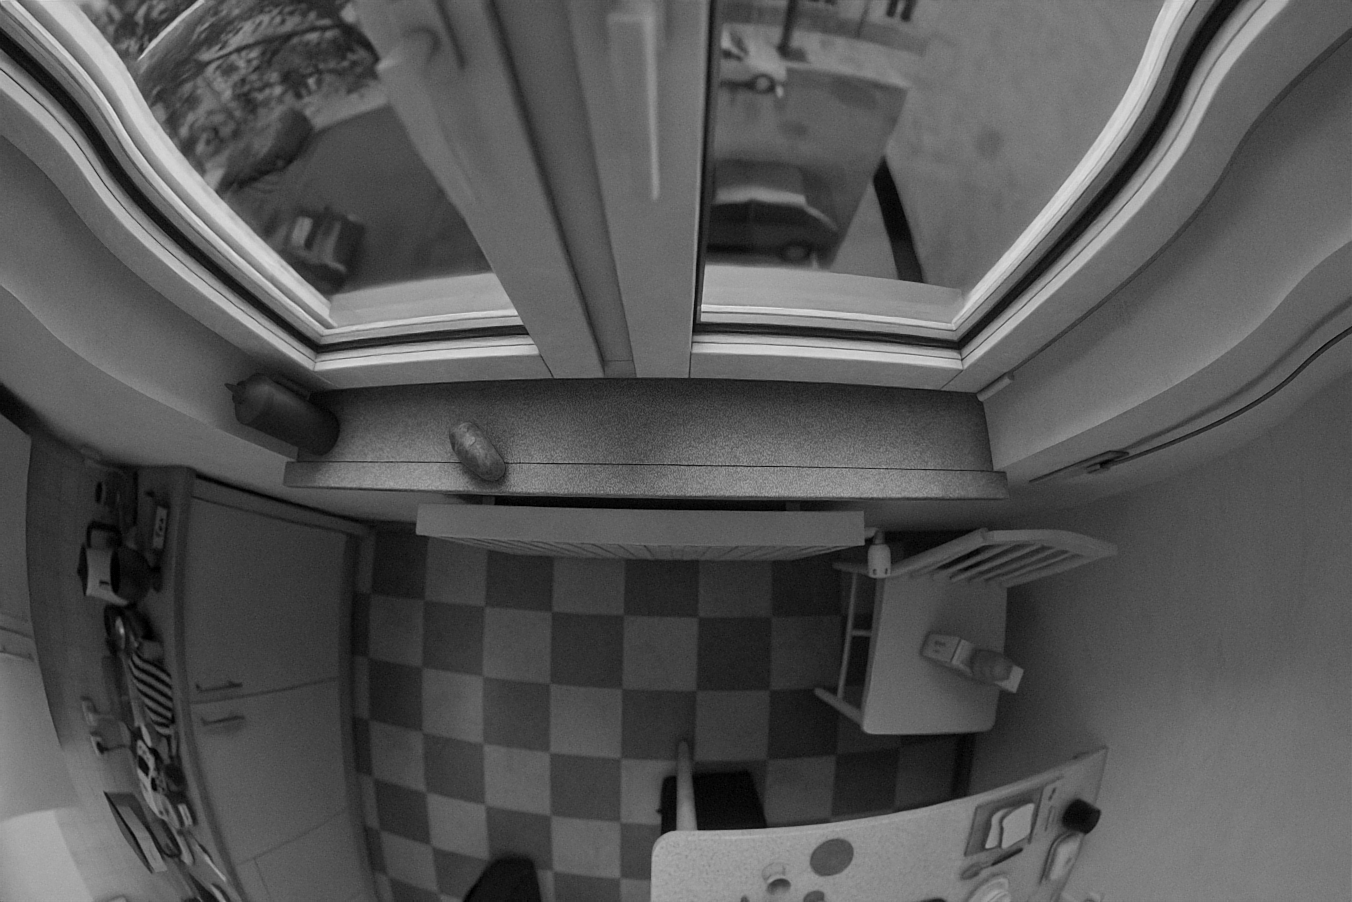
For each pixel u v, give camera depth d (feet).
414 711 4.803
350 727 4.706
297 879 2.660
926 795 4.368
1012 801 2.196
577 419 2.239
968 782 4.165
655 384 2.267
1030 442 1.808
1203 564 1.624
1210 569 1.536
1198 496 1.741
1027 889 1.966
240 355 1.745
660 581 5.098
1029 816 2.080
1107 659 2.554
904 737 4.571
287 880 2.498
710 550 3.088
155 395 1.203
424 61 0.536
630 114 0.640
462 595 5.115
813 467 2.157
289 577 3.805
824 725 4.664
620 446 2.202
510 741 4.721
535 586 5.121
